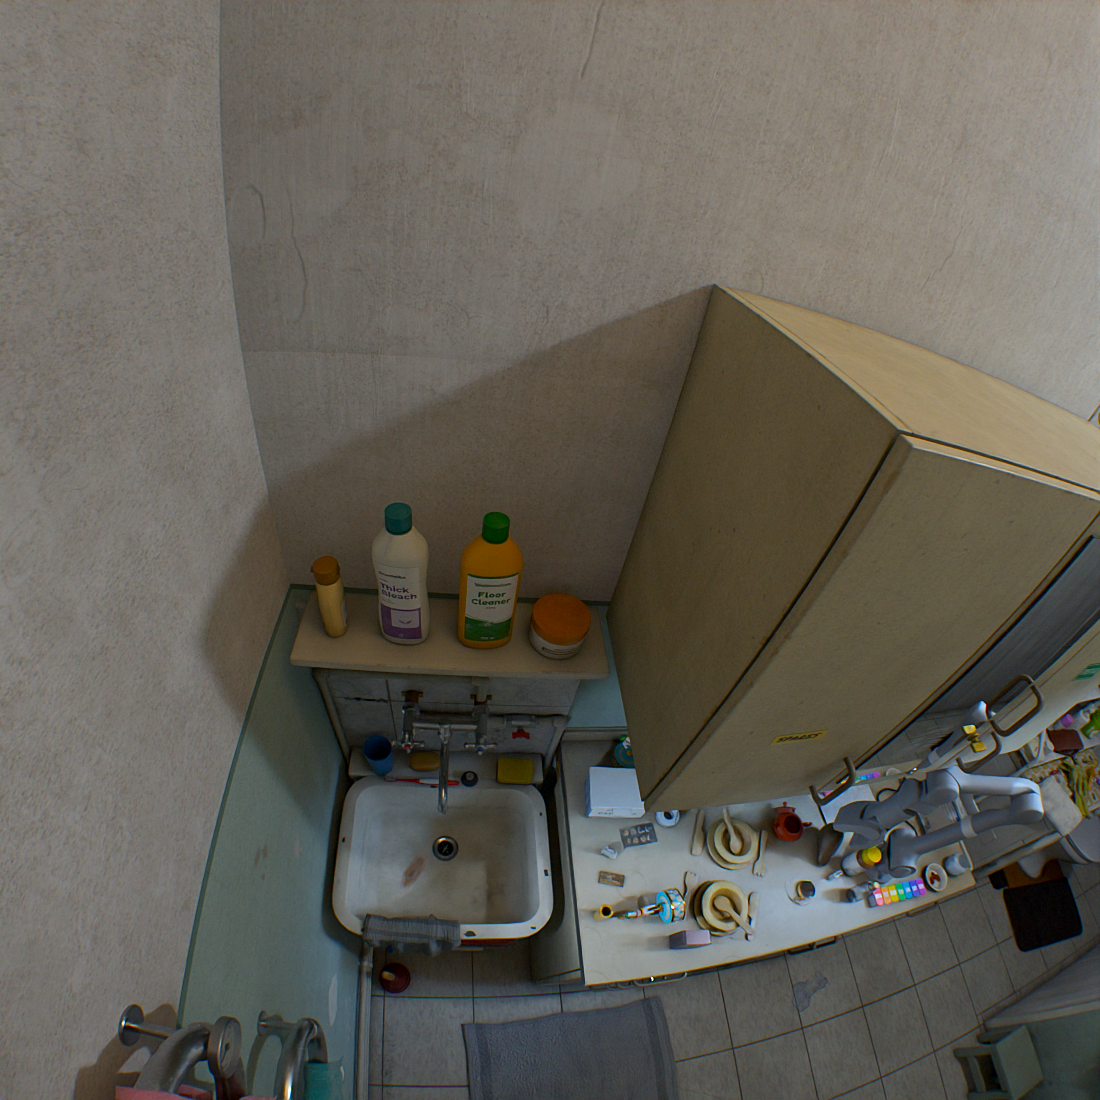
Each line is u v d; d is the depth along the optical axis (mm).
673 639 629
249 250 468
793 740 548
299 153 407
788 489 406
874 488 306
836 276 537
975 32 308
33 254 206
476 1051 1242
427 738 1215
